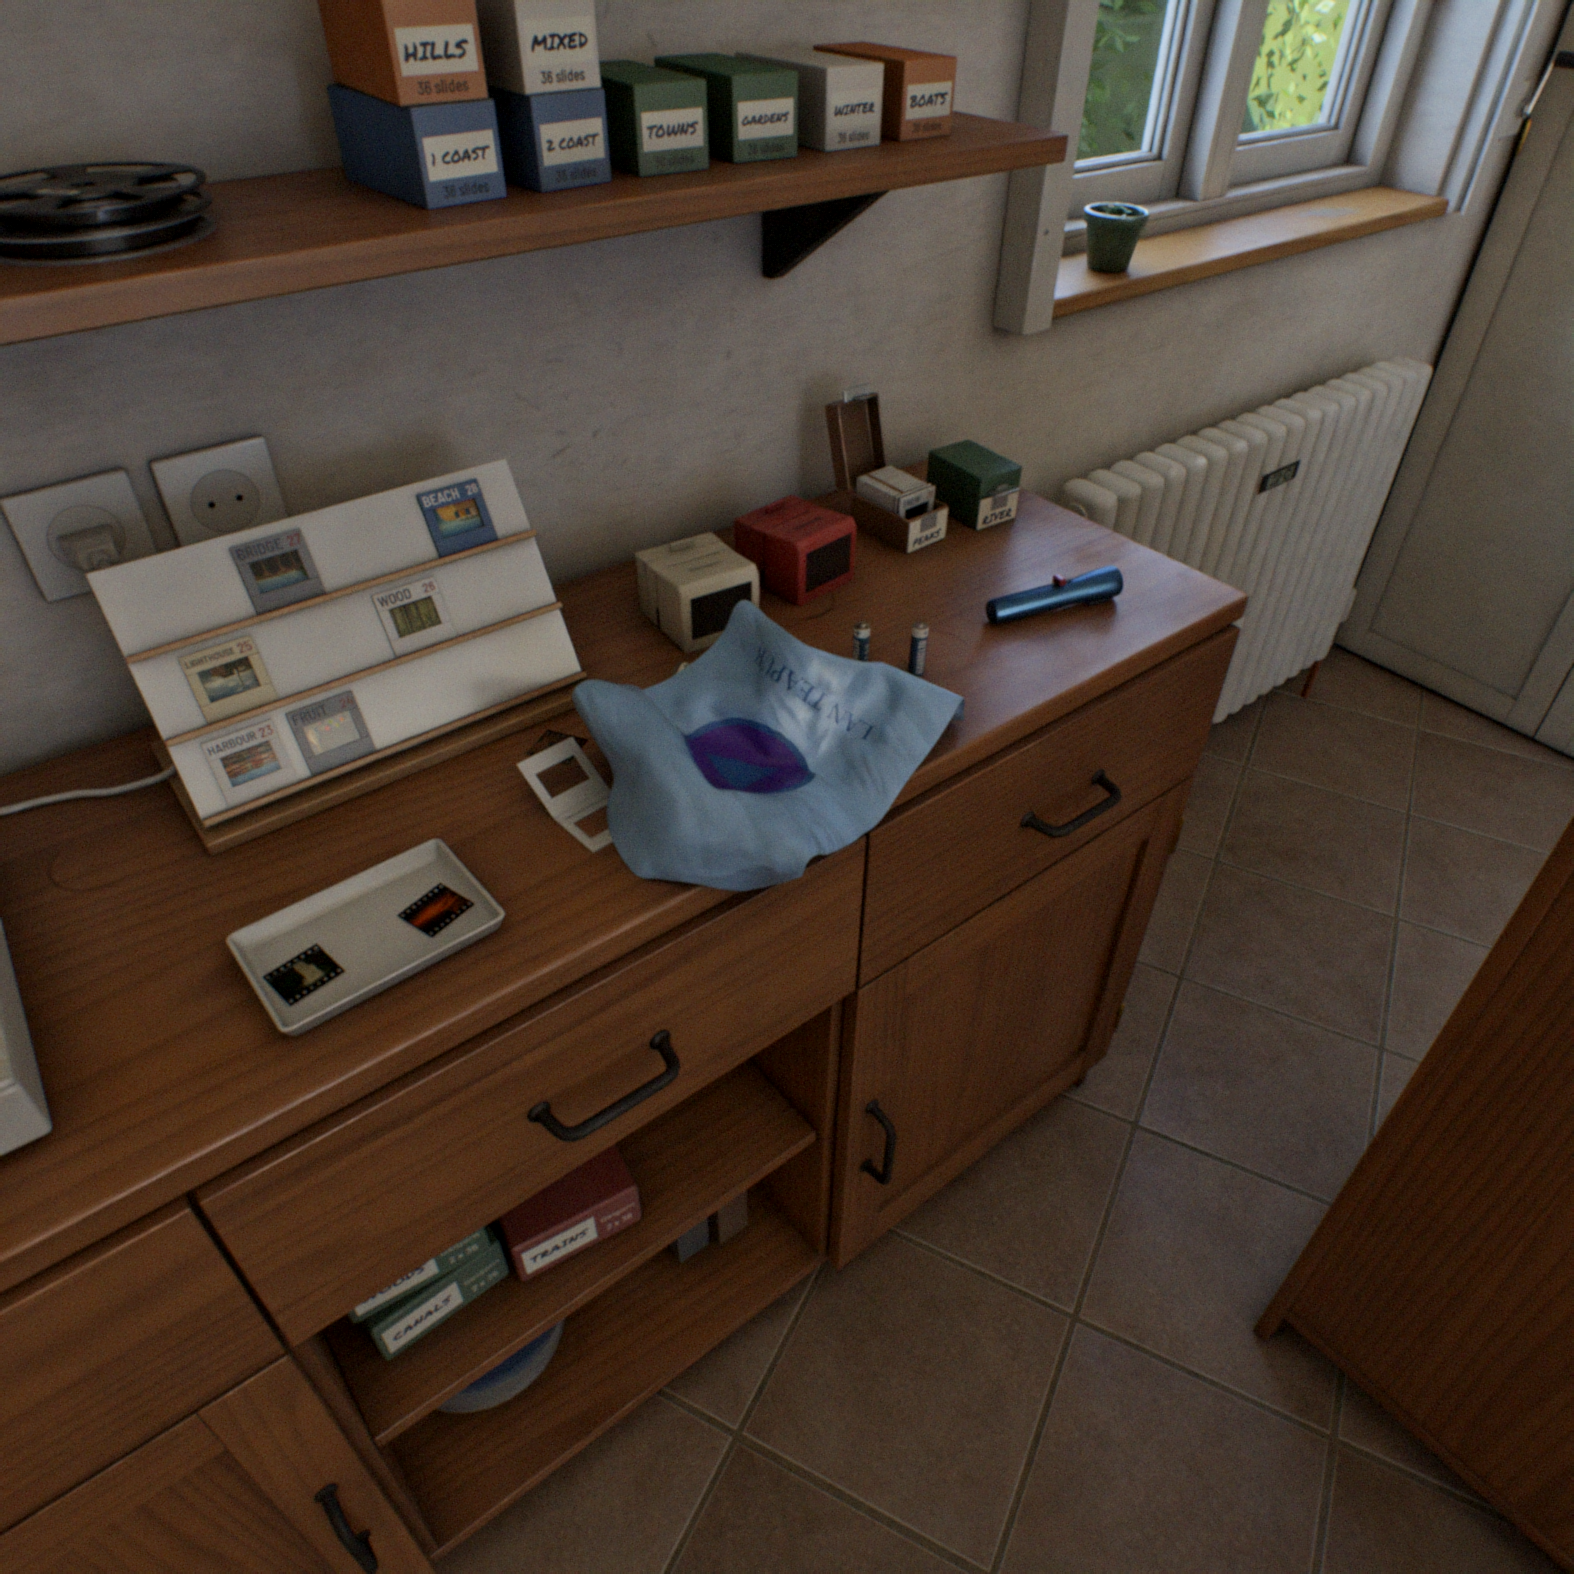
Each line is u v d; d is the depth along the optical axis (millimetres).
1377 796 2124
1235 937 1835
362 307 852
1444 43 1715
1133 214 1395
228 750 782
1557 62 1709
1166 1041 1668
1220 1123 1559
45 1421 617
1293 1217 1450
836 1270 1387
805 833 744
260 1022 668
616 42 869
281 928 721
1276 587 1903
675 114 746
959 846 954
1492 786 2153
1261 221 1636
